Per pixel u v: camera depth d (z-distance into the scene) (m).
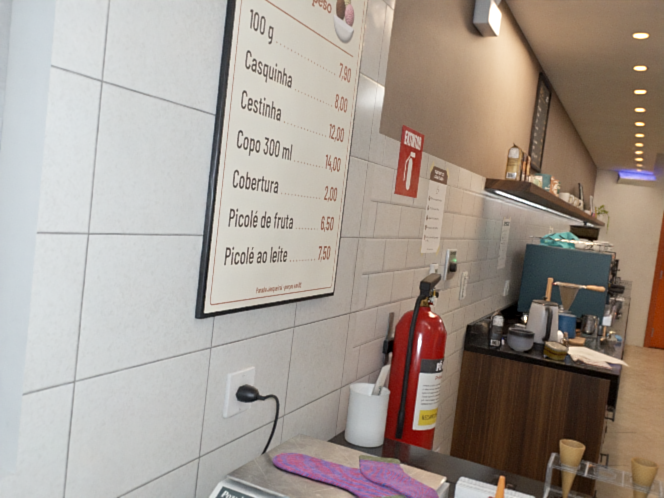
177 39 0.938
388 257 1.860
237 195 1.103
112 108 0.844
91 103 0.811
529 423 2.764
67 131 0.784
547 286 3.320
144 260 0.937
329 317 1.546
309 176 1.329
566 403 2.696
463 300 2.773
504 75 2.908
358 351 1.746
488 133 2.778
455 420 2.908
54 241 0.788
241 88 1.072
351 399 1.560
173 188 0.973
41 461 0.816
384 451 1.527
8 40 0.779
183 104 0.968
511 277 3.793
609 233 9.039
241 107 1.080
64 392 0.834
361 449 1.523
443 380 2.642
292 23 1.190
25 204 0.771
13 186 0.780
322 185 1.388
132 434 0.964
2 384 0.792
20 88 0.774
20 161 0.775
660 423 5.253
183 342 1.046
